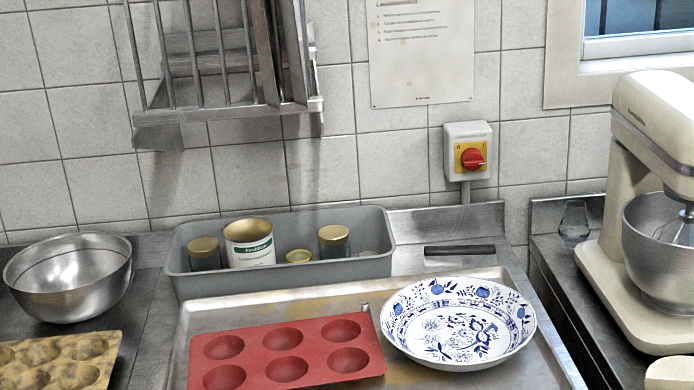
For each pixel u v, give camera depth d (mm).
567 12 1542
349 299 1424
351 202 1687
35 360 1406
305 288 1436
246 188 1655
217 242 1596
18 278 1548
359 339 1256
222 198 1660
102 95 1547
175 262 1540
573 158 1684
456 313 1340
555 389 1166
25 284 1564
